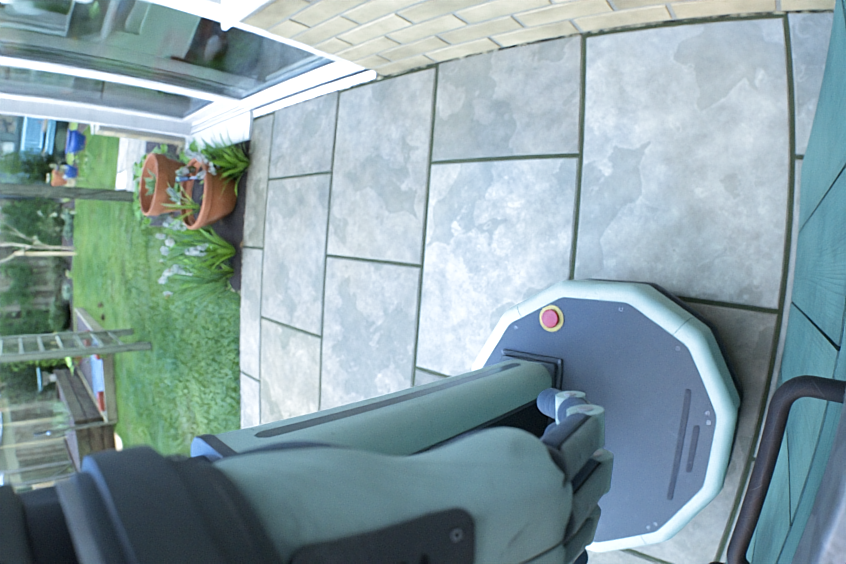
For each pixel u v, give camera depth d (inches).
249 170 79.68
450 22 39.39
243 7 35.77
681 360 25.83
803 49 25.89
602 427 5.52
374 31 42.30
